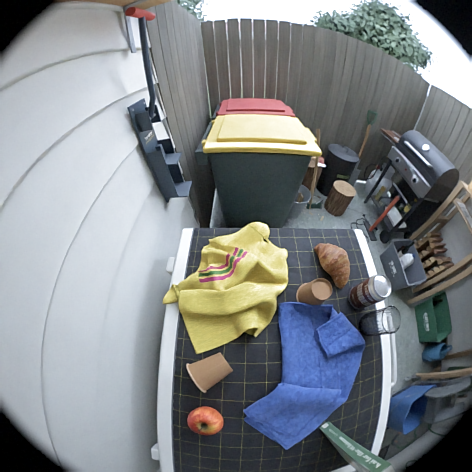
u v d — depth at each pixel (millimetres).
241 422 219
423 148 715
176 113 640
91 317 247
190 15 444
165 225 664
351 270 415
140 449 176
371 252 1319
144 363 401
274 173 779
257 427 206
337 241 472
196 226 1108
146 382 375
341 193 1359
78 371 164
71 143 200
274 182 830
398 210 1371
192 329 352
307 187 1595
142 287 461
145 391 352
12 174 89
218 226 1568
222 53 879
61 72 103
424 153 718
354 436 136
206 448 170
